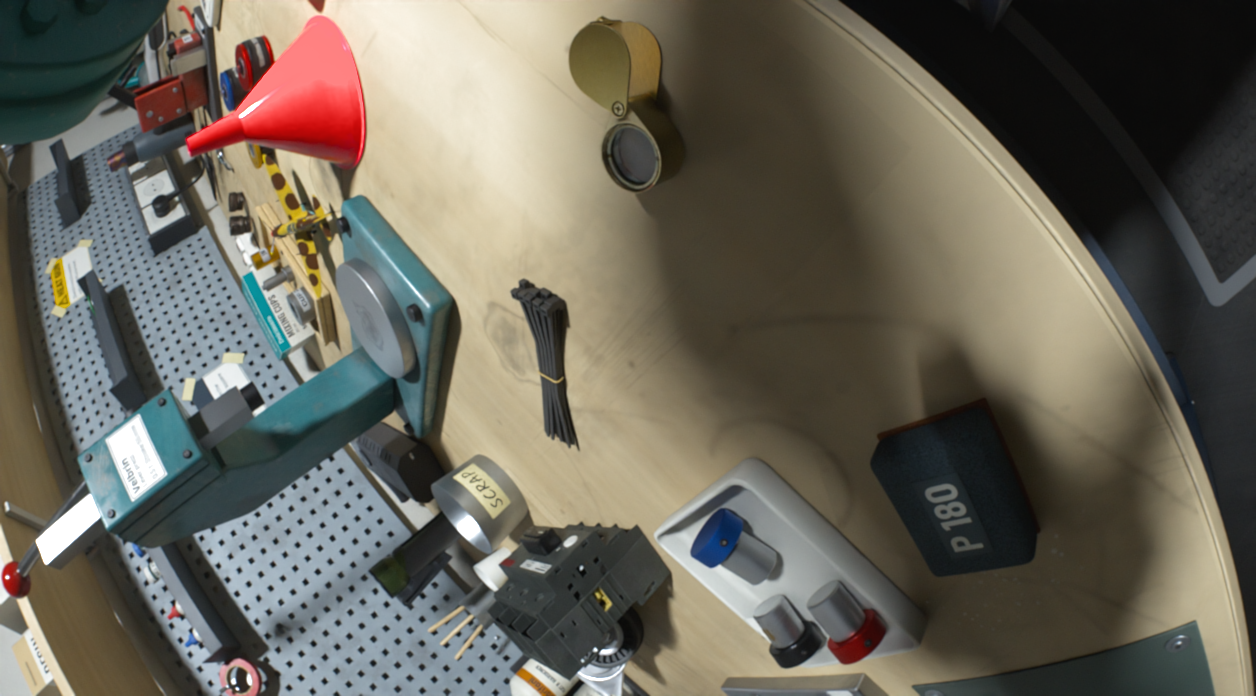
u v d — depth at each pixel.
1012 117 0.663
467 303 0.314
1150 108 0.460
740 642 0.329
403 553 0.479
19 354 0.477
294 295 0.521
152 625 0.454
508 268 0.266
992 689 0.187
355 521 0.672
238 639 0.511
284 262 0.559
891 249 0.137
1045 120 0.622
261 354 0.729
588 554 0.298
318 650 0.556
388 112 0.263
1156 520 0.103
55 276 0.580
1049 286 0.108
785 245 0.160
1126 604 0.120
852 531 0.205
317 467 0.709
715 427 0.228
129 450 0.221
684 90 0.152
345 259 0.364
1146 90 0.450
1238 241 0.413
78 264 0.617
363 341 0.395
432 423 0.473
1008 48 0.601
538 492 0.402
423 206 0.290
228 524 0.583
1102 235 0.637
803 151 0.139
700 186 0.168
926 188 0.120
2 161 0.535
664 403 0.242
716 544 0.225
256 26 0.331
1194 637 0.093
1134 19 0.400
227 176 0.661
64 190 0.579
